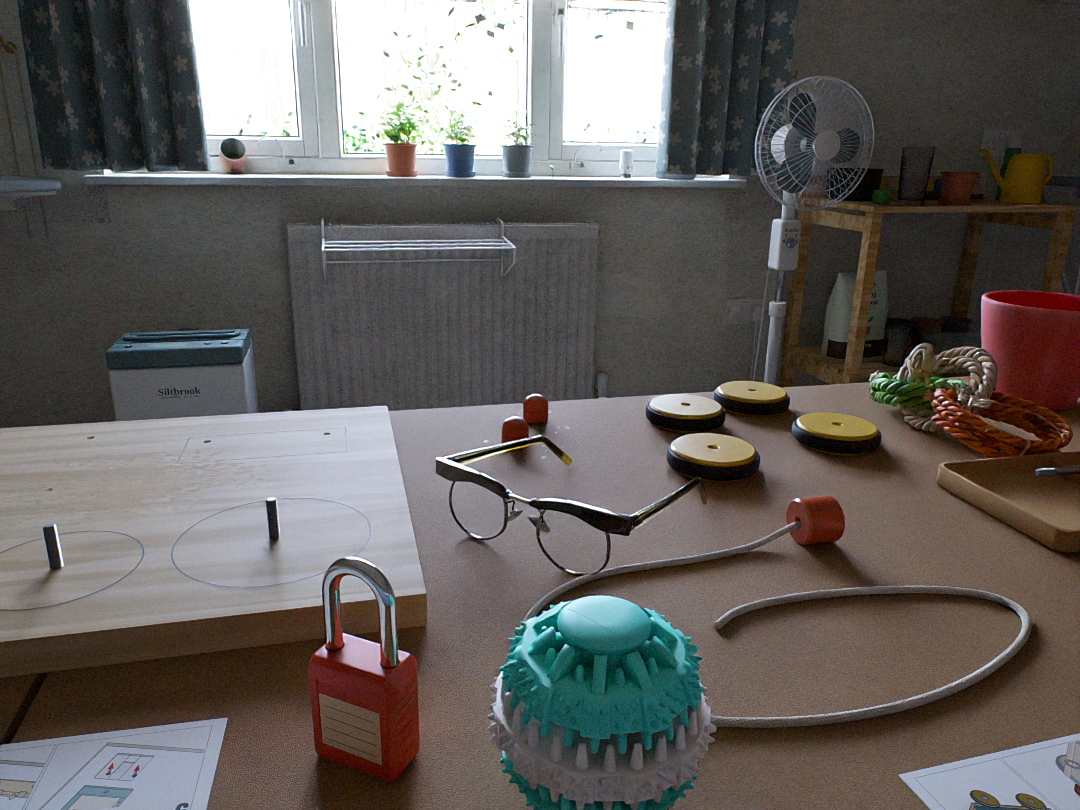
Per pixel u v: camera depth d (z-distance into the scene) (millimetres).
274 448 567
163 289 2227
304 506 478
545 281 2387
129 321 2231
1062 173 2818
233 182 2142
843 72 2511
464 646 377
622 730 245
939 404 640
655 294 2586
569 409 720
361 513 469
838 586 434
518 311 2398
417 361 2372
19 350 2186
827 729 327
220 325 2292
